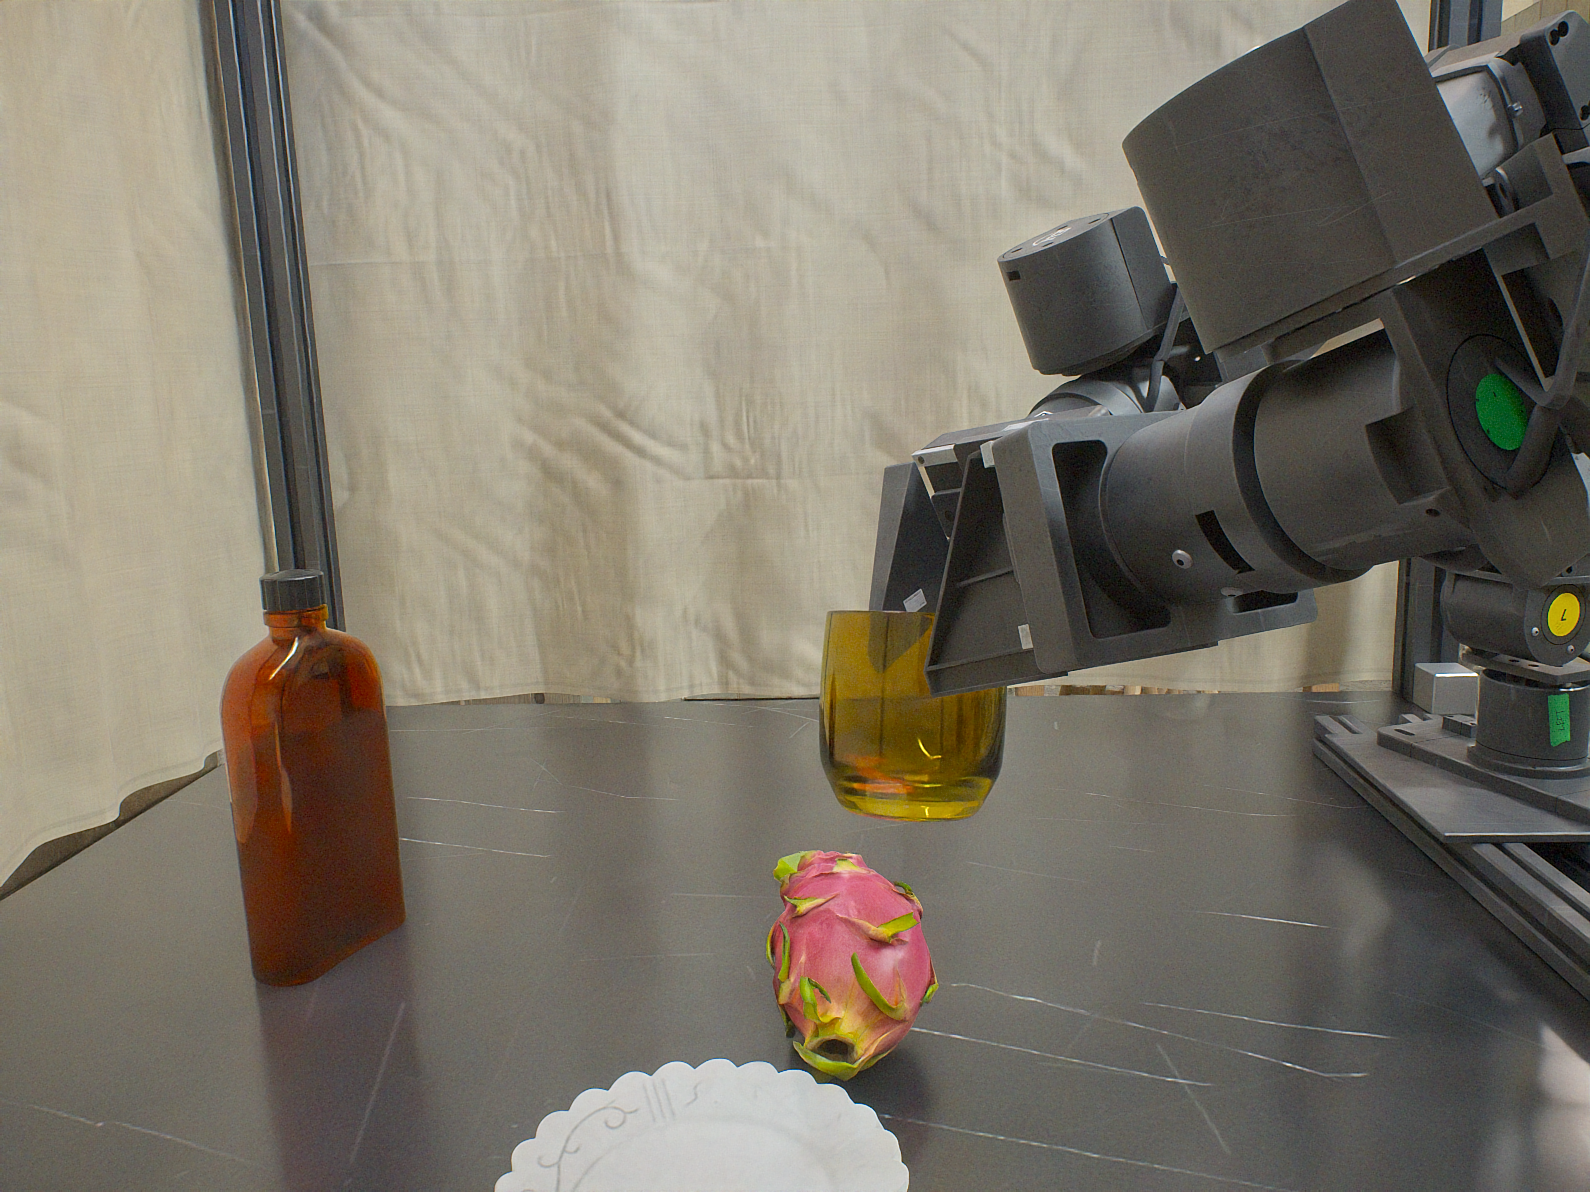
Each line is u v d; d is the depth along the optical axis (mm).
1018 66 1047
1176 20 1033
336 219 1094
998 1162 477
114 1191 478
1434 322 271
